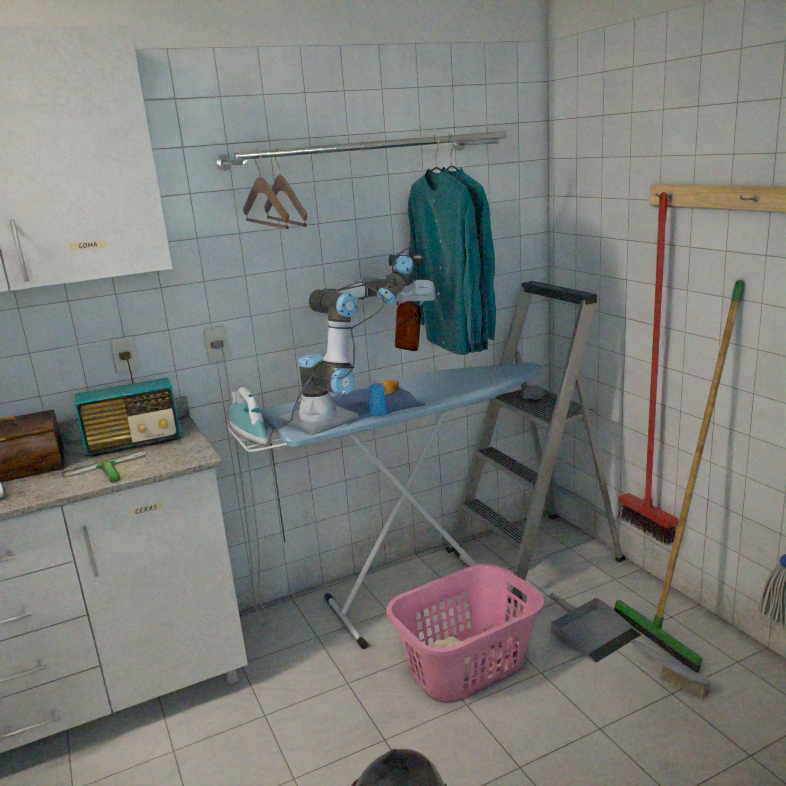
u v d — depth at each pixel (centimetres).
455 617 272.4
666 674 248.3
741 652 258.6
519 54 292.4
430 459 325.7
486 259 252.4
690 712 234.2
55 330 245.2
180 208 252.2
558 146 304.0
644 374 286.8
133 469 227.0
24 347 242.5
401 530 329.1
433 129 284.9
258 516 296.3
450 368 317.6
